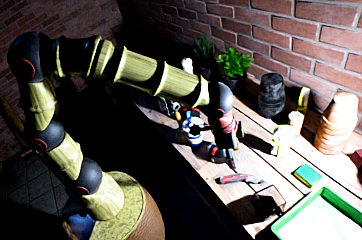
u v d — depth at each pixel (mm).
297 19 753
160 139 1606
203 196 1390
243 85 1112
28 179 2708
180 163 1626
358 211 557
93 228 848
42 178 2615
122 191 900
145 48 2572
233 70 1035
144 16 2076
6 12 2190
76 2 2374
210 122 538
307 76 849
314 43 742
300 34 775
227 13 1090
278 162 819
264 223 703
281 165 805
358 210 557
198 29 1427
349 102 603
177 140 1100
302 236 619
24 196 2533
